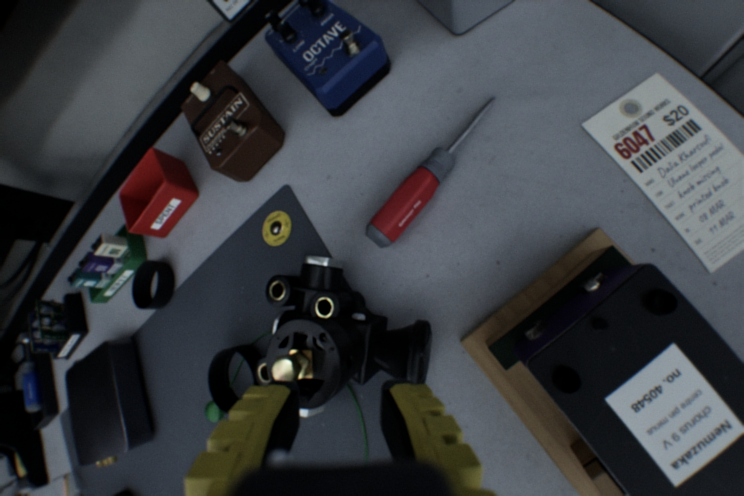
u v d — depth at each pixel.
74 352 0.373
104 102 0.401
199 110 0.278
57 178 0.440
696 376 0.096
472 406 0.188
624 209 0.175
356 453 0.207
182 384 0.278
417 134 0.236
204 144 0.264
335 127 0.265
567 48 0.204
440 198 0.220
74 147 0.422
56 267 0.418
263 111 0.253
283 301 0.191
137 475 0.285
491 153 0.212
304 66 0.235
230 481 0.056
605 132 0.185
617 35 0.192
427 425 0.082
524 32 0.218
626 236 0.172
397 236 0.206
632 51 0.186
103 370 0.281
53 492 0.357
